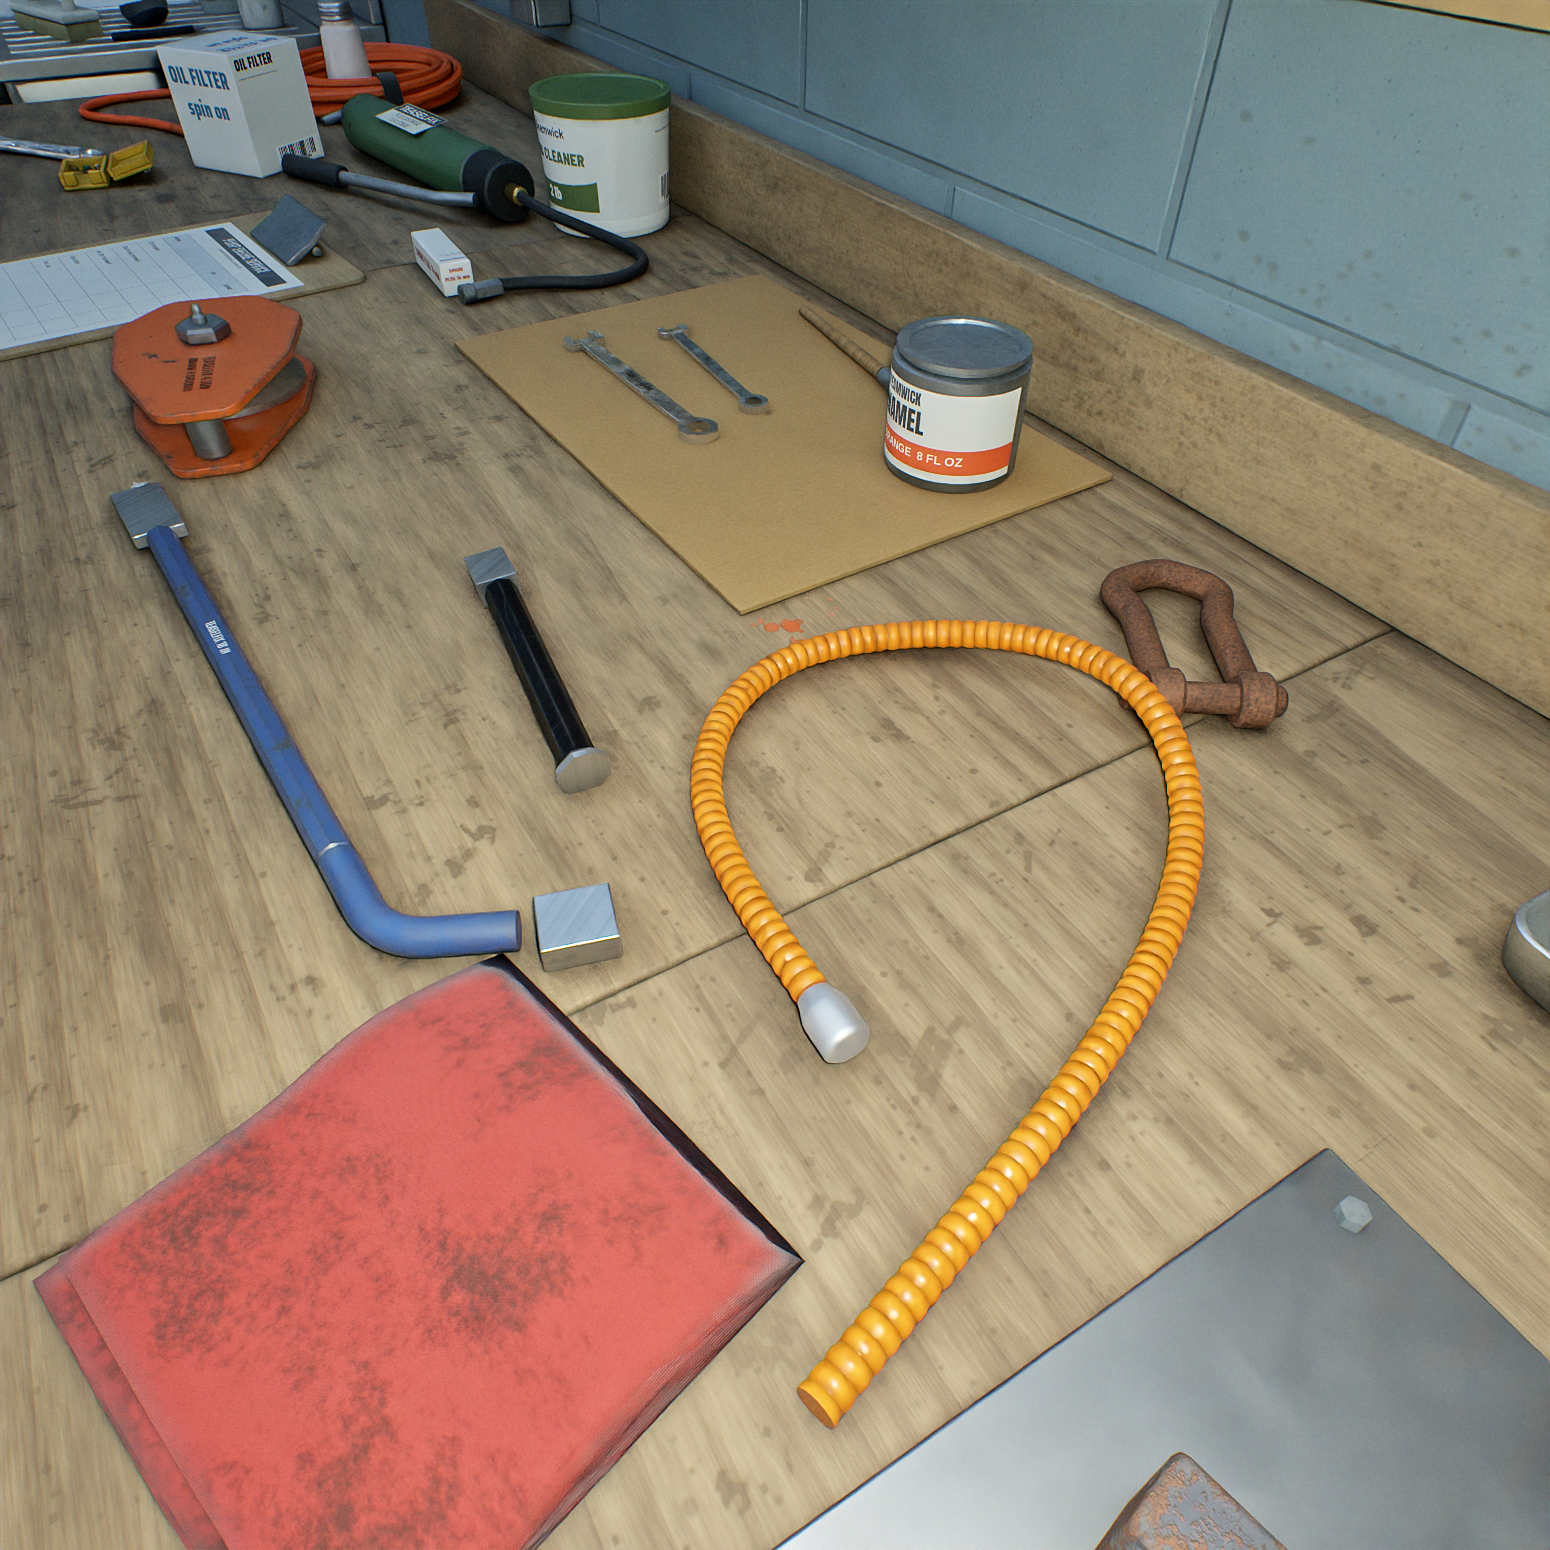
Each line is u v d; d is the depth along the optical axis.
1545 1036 0.396
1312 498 0.592
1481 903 0.441
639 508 0.653
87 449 0.707
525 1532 0.281
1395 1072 0.385
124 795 0.478
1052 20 0.653
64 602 0.583
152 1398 0.300
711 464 0.693
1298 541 0.609
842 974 0.413
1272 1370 0.310
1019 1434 0.297
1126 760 0.501
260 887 0.441
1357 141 0.527
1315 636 0.573
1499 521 0.511
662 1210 0.334
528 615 0.556
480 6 1.380
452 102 1.385
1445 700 0.535
